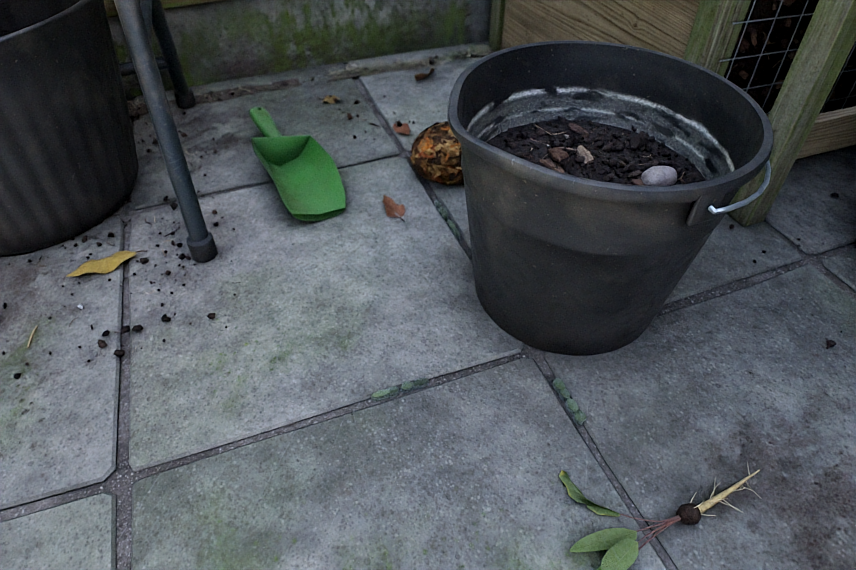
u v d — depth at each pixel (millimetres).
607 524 505
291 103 1089
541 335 629
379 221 823
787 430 574
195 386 612
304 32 1157
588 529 502
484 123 654
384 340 661
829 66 644
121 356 647
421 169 875
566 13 994
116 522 507
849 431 572
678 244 503
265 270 747
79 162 727
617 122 698
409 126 1024
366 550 488
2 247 737
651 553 486
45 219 733
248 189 881
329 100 1097
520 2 1132
